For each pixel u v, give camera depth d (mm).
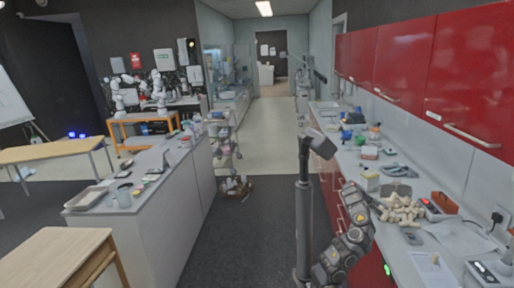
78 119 6231
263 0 5223
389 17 2169
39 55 5287
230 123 5590
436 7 1516
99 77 5246
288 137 5090
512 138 681
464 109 856
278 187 3315
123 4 4713
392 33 1382
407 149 1926
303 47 8450
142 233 1577
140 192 1715
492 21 730
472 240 1100
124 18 4800
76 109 6182
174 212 2037
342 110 3328
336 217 2148
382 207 1289
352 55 2169
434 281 930
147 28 4837
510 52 677
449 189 1450
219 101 5430
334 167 2151
